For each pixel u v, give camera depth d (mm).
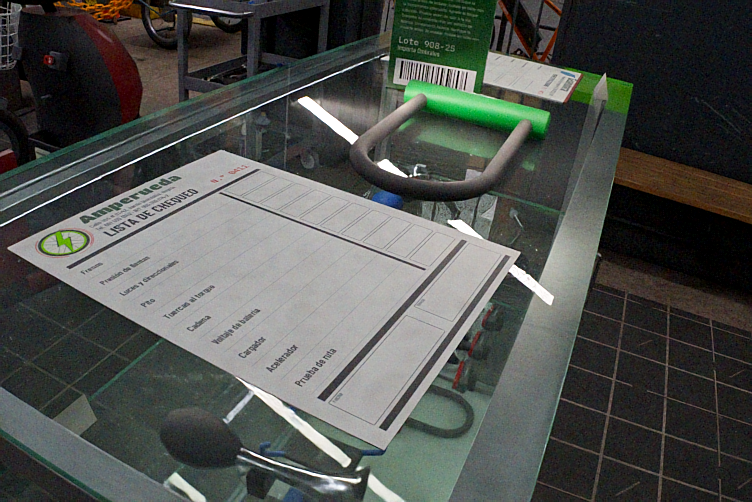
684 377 1846
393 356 324
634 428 1630
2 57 1936
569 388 1751
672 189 1987
